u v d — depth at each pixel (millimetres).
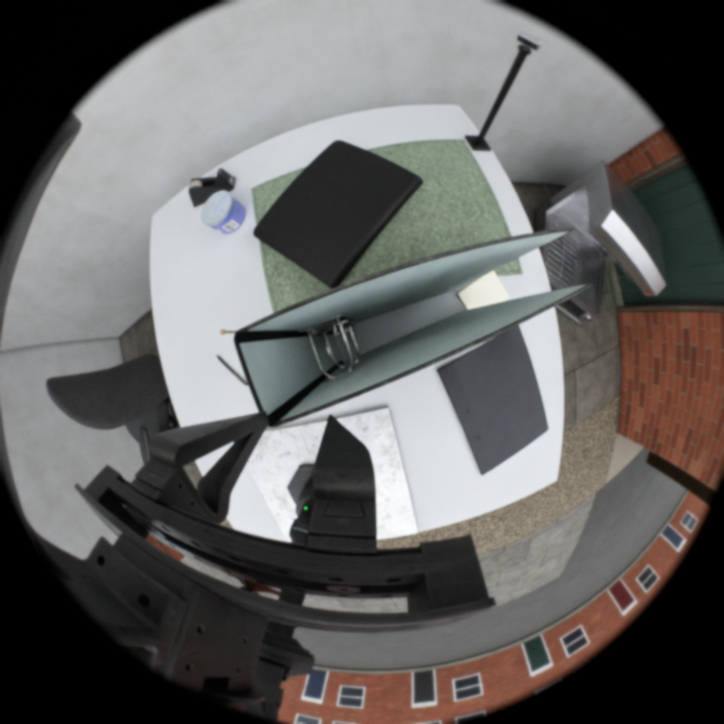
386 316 476
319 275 441
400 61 254
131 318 1253
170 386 546
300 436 507
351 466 67
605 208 418
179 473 64
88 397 445
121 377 674
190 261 499
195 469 1453
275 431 512
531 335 451
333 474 63
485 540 1321
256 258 484
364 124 419
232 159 456
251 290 493
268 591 1446
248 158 453
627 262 489
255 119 388
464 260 160
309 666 71
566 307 1054
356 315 326
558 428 467
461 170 415
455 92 374
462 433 490
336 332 310
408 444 502
